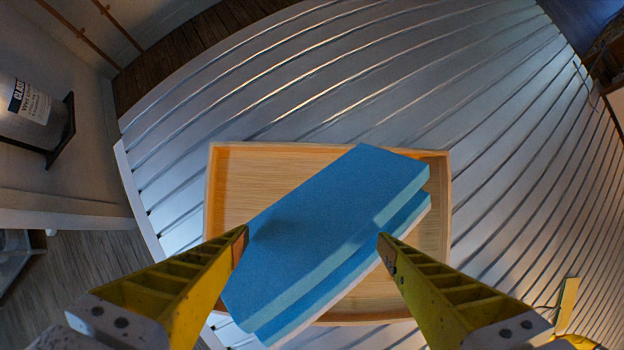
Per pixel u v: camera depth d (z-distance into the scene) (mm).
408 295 99
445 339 62
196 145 390
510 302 62
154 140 386
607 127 397
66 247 1056
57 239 1062
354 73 400
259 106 405
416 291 92
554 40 439
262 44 411
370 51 408
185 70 406
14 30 371
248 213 358
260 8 1283
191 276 87
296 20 420
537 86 406
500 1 459
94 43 896
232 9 1289
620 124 415
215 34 1256
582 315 313
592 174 372
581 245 345
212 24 1271
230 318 352
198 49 1241
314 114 389
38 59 520
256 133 389
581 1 1534
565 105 401
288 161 369
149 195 371
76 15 654
